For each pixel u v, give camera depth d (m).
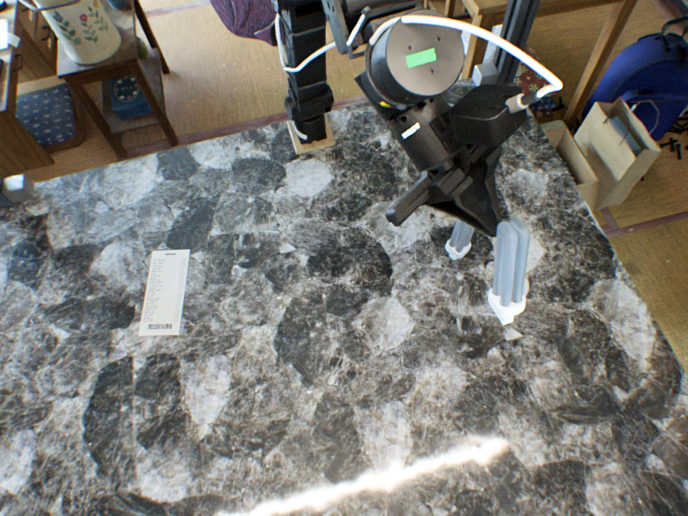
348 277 0.845
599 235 0.868
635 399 0.740
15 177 0.919
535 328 0.795
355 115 1.009
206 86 2.181
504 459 0.708
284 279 0.847
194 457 0.721
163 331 0.810
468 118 0.373
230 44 2.300
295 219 0.901
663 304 1.663
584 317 0.801
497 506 0.681
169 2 2.457
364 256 0.863
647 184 1.882
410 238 0.876
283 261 0.863
